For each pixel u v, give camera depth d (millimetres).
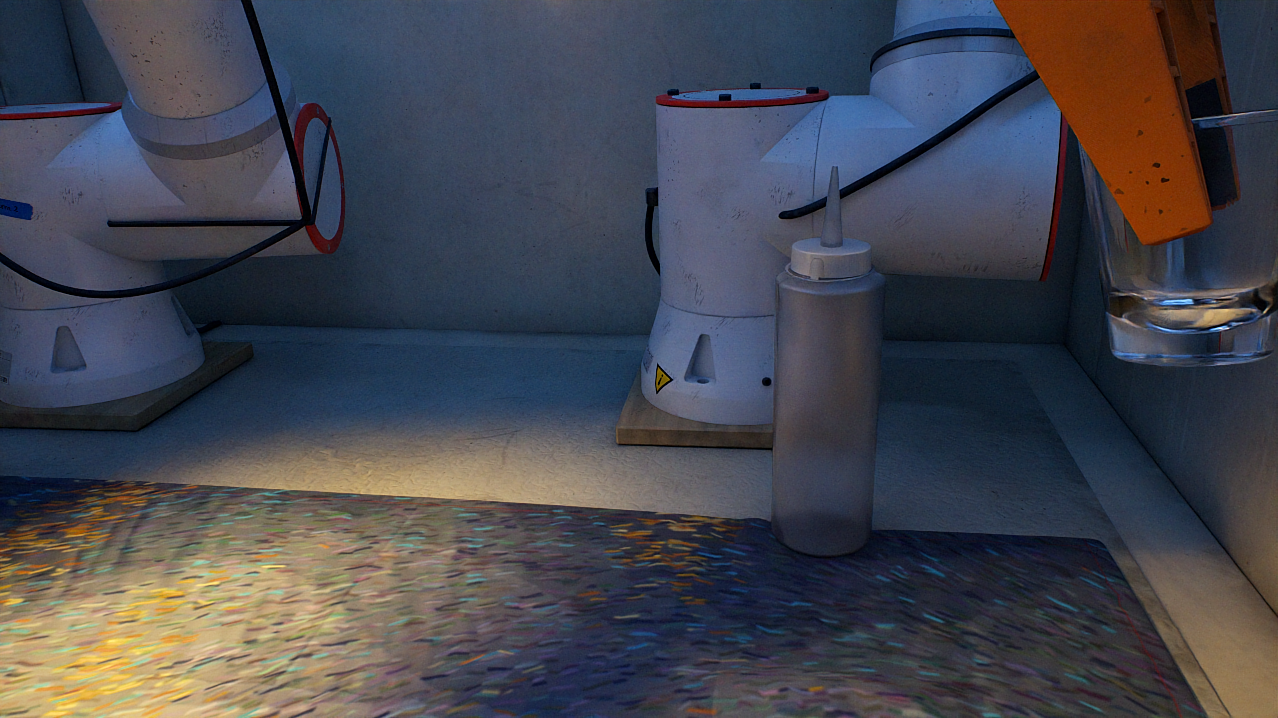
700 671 412
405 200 870
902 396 706
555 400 722
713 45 775
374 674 421
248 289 931
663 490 578
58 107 707
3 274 694
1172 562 489
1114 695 393
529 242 862
